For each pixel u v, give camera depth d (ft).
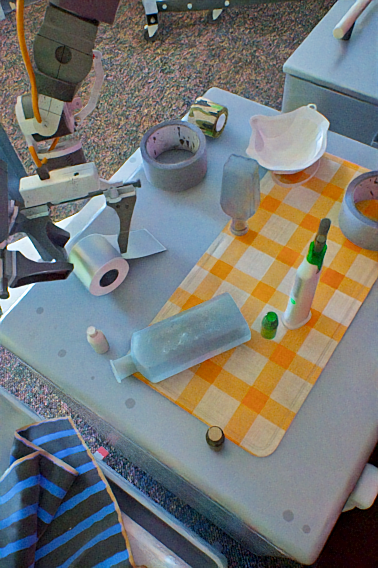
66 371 2.160
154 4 7.539
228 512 2.023
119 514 1.788
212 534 4.442
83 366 2.163
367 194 2.392
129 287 2.332
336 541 3.742
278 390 2.021
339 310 2.163
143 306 2.276
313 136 2.532
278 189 2.513
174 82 7.374
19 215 2.104
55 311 2.309
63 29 1.683
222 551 4.370
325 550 3.967
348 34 3.429
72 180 1.843
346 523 3.760
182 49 7.722
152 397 2.066
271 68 7.313
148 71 7.551
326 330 2.125
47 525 1.795
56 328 2.266
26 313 2.319
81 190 1.882
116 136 6.954
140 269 2.374
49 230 2.173
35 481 1.800
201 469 1.911
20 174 2.937
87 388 2.113
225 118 2.699
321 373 2.045
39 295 2.359
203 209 2.508
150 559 1.729
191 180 2.541
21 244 4.270
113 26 8.179
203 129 2.666
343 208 2.272
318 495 1.827
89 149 6.884
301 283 1.813
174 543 1.943
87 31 1.695
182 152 2.709
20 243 4.277
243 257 2.341
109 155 6.792
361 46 3.430
